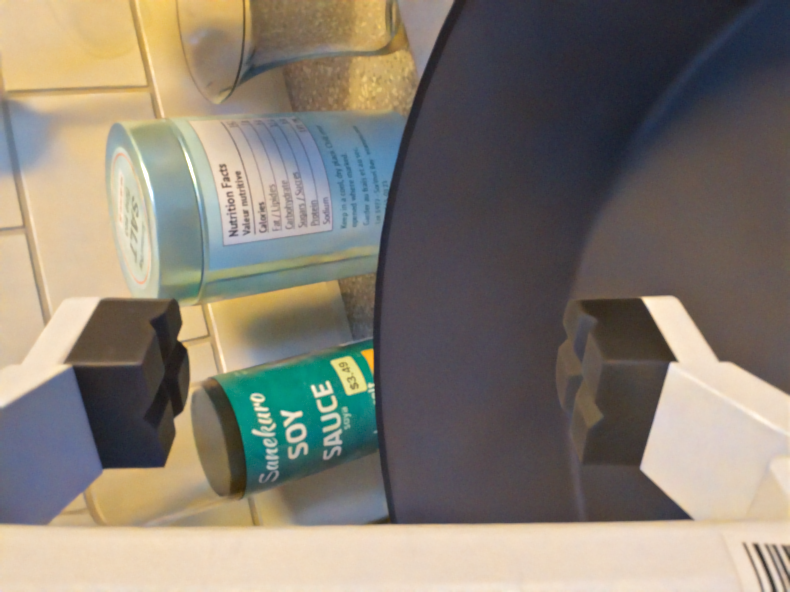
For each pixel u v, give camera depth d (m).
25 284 0.362
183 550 0.052
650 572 0.051
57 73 0.393
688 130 0.127
